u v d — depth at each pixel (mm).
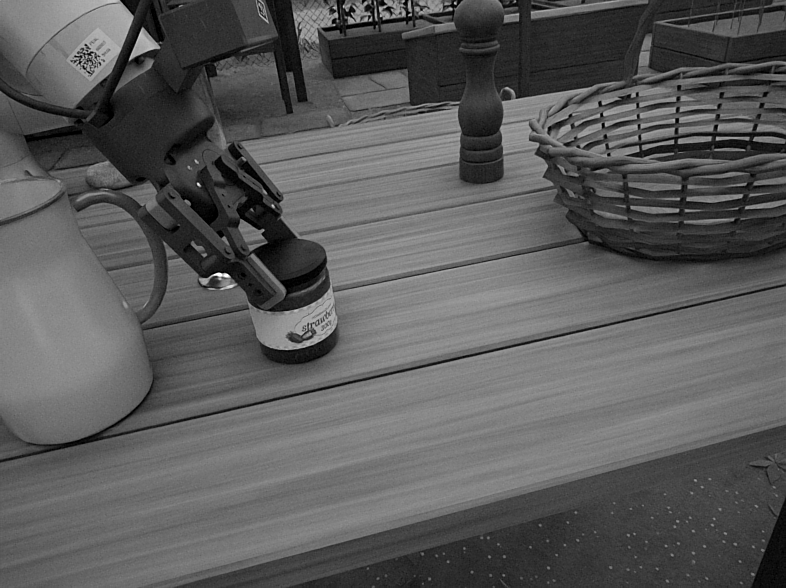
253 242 656
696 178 460
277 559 321
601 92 658
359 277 565
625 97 676
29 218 345
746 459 377
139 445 400
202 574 315
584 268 542
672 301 485
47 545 338
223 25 343
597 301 495
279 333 441
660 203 487
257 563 319
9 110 710
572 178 518
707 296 487
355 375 443
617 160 465
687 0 5222
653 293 498
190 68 377
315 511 341
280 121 3881
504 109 1005
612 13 3231
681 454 358
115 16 368
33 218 347
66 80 360
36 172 773
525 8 2232
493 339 464
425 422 394
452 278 548
